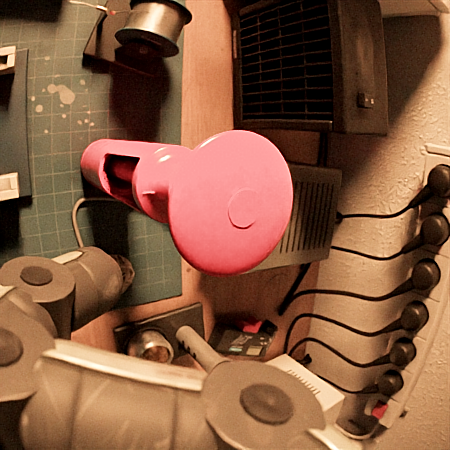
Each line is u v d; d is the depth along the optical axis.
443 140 0.339
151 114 0.337
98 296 0.076
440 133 0.341
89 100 0.296
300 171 0.352
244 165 0.126
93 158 0.264
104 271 0.080
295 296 0.501
